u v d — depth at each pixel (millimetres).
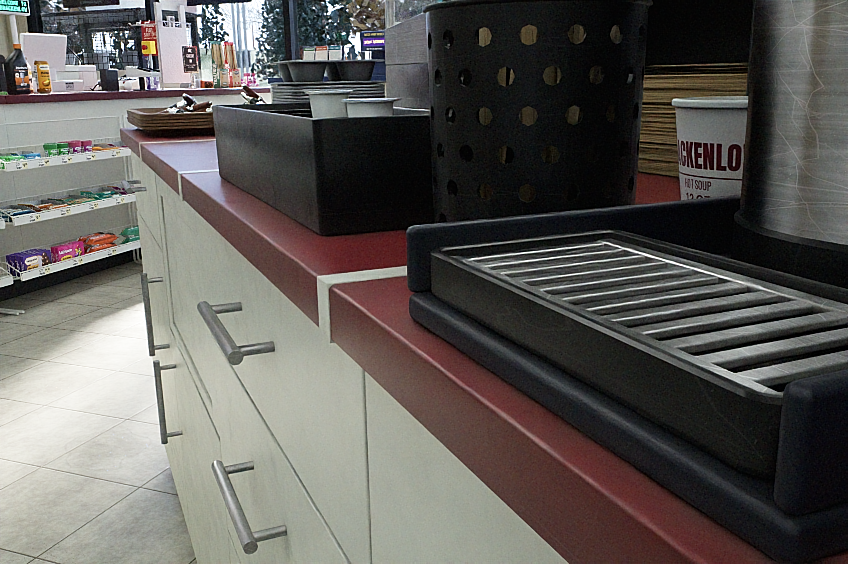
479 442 258
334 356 473
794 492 157
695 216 380
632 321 238
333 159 507
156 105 4542
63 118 3932
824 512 163
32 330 3261
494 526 299
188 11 6927
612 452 216
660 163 799
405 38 1891
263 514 761
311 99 636
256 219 591
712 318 235
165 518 1832
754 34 307
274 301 608
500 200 409
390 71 2000
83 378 2716
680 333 229
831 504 162
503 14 385
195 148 1241
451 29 405
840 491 161
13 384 2674
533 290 268
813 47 267
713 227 386
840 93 261
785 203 286
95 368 2810
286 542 672
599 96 397
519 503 237
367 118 509
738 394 173
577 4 381
